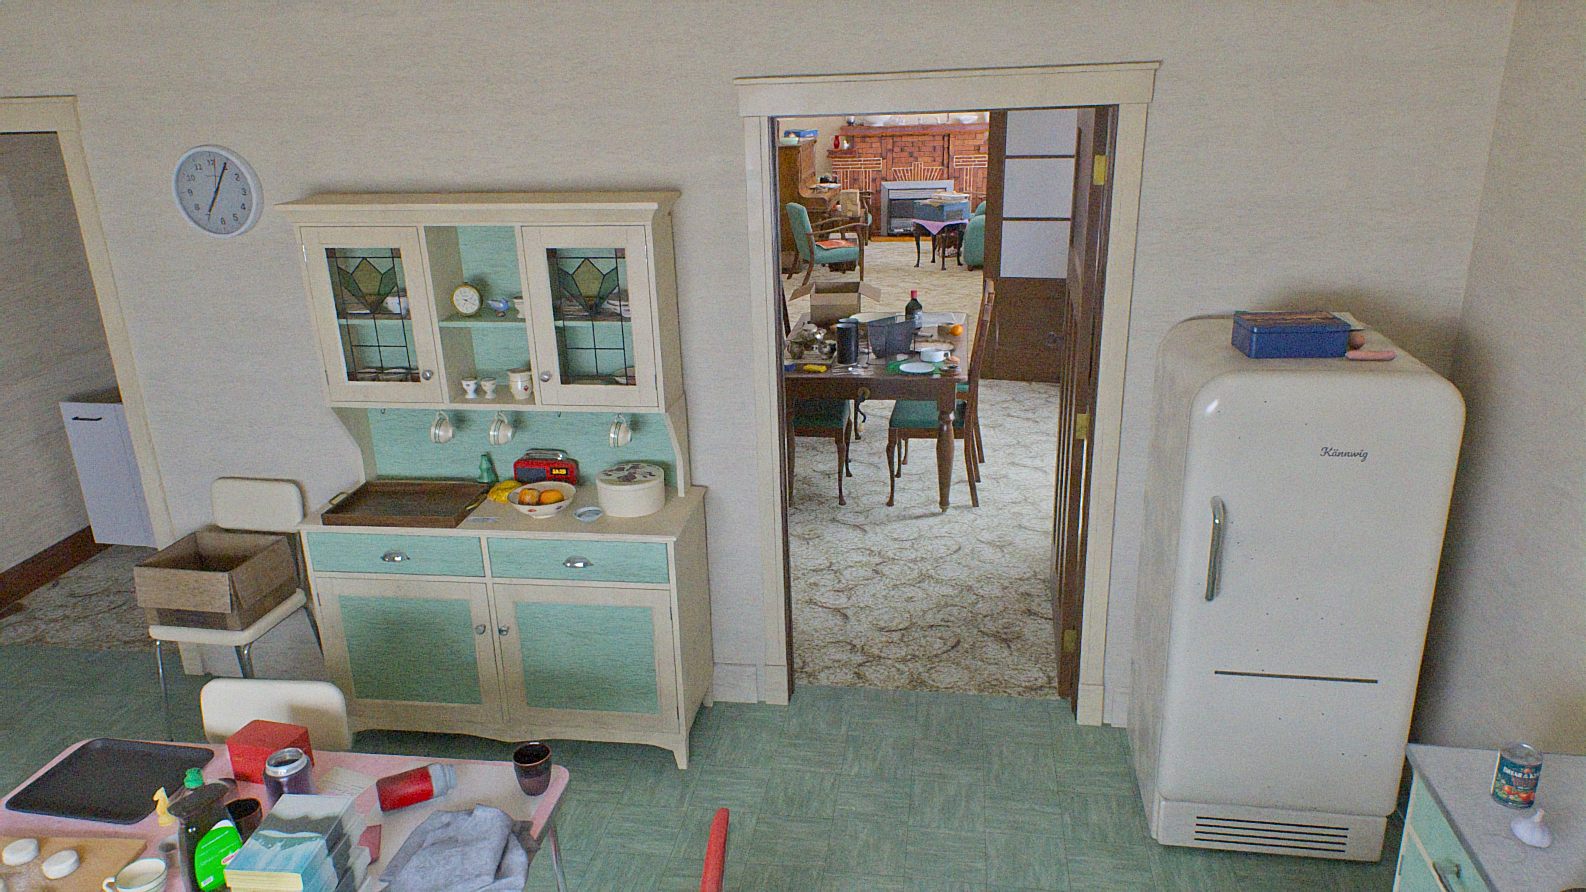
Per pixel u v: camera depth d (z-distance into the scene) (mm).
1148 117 3280
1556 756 2238
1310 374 2804
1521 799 2080
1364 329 3079
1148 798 3430
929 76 3304
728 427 3817
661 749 3900
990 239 7766
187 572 3792
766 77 3408
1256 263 3370
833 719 4036
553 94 3527
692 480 3907
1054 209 7568
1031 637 4553
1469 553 3236
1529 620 2890
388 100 3618
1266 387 2808
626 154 3554
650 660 3664
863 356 5875
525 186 3642
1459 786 2158
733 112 3458
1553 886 1905
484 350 3828
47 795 2529
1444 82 3133
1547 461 2819
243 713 2774
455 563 3645
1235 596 3001
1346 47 3141
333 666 3863
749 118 3439
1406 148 3203
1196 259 3393
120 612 5062
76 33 3706
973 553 5322
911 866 3311
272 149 3736
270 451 4134
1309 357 2935
